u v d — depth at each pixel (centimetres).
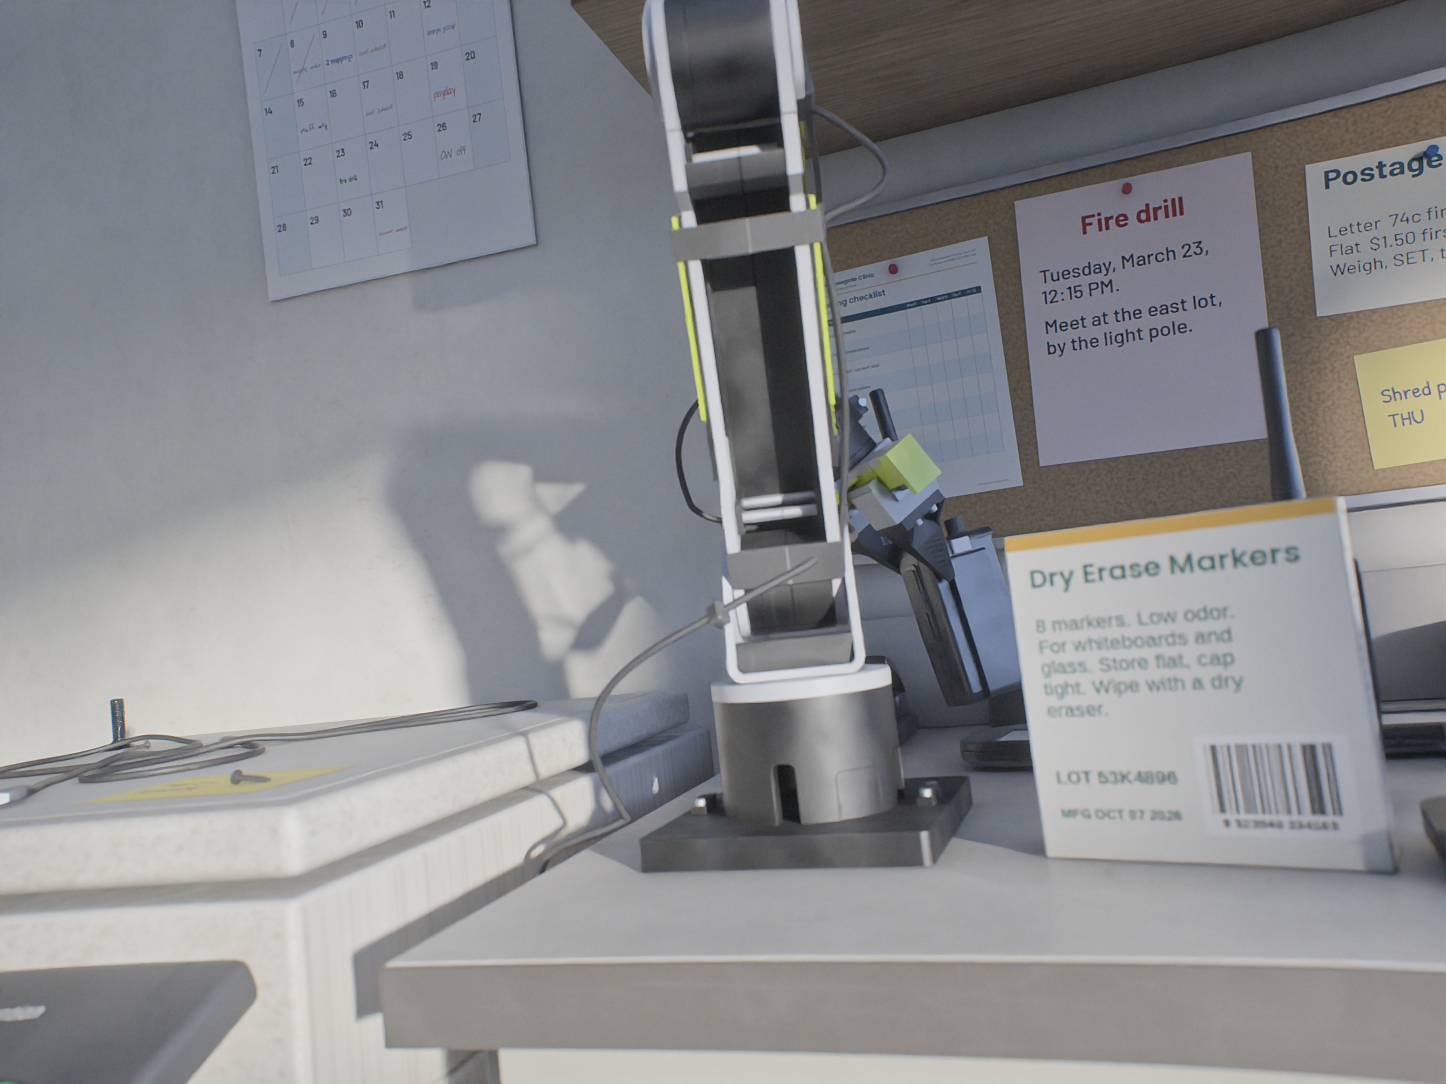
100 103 128.1
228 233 122.6
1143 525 45.8
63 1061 43.8
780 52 48.6
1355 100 87.8
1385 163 87.4
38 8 130.6
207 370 123.2
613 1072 44.0
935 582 76.0
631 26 76.9
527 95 111.7
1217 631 44.4
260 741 90.0
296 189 119.5
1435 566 85.2
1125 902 40.8
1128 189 92.2
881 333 99.0
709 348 54.8
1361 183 87.8
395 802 54.8
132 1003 46.0
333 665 117.6
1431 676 85.1
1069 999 35.2
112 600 126.6
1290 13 87.1
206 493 123.0
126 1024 44.8
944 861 49.3
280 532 120.0
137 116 126.5
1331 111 88.7
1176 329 91.5
